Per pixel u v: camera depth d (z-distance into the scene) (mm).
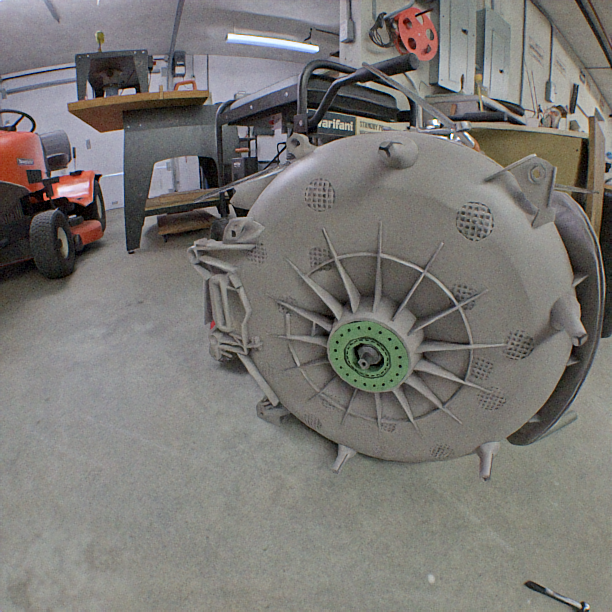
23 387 584
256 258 369
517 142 650
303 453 509
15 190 946
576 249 227
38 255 1086
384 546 346
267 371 454
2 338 777
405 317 318
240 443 525
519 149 653
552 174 185
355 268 321
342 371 361
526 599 236
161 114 1385
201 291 1125
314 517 395
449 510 387
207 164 2211
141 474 439
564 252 223
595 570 236
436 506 397
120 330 863
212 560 323
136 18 1996
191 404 608
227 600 274
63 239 1311
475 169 224
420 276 277
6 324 865
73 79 2631
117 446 484
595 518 307
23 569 239
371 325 313
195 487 432
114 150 3431
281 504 416
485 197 221
